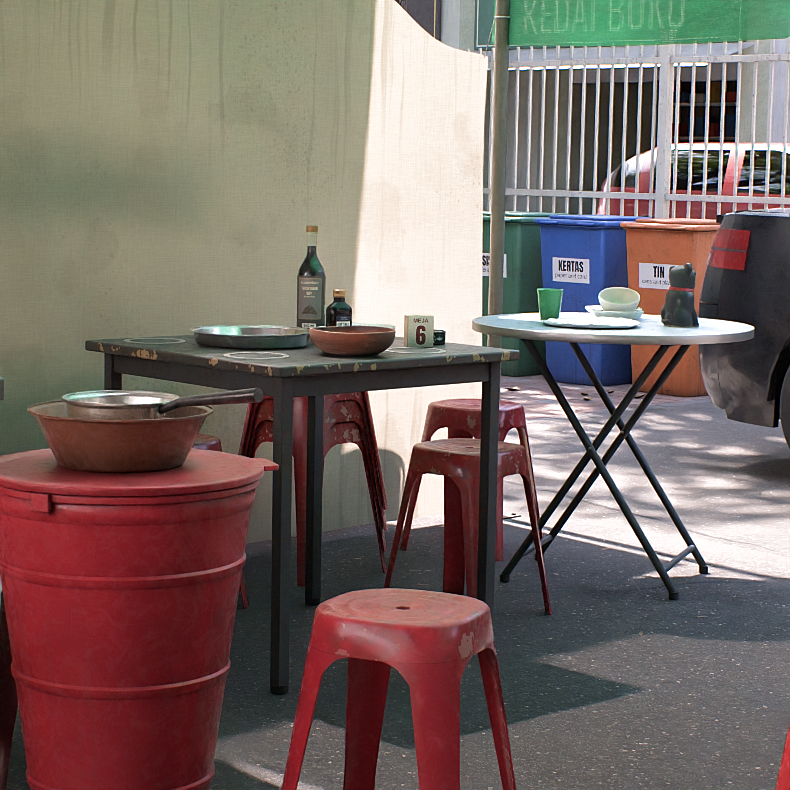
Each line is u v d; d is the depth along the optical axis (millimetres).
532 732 4280
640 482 7692
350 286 6363
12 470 3347
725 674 4803
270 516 6214
